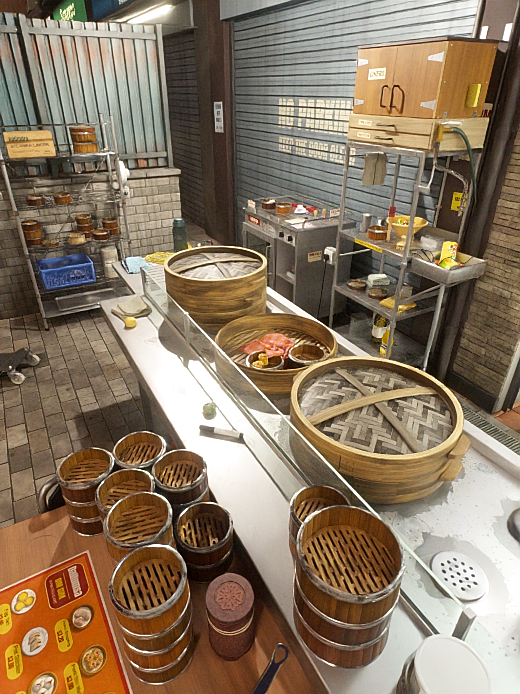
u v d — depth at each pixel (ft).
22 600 3.131
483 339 8.688
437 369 9.583
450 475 3.558
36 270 12.214
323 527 2.743
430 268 7.607
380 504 3.534
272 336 5.486
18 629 2.963
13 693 2.650
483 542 3.241
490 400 8.850
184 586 2.447
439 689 2.126
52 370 10.306
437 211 8.825
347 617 2.283
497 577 3.007
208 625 2.779
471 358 9.038
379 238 8.727
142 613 2.311
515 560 3.117
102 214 12.564
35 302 12.766
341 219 9.221
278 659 2.812
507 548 3.197
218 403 4.670
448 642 2.307
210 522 3.506
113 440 8.264
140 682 2.703
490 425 8.651
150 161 12.887
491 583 2.970
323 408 3.889
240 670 2.759
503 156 7.370
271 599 2.940
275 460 3.955
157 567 2.651
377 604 2.248
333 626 2.353
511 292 7.950
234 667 2.773
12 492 7.199
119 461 3.500
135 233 13.259
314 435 3.544
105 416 8.855
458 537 3.277
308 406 3.946
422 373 4.277
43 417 8.841
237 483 3.724
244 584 2.756
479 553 3.162
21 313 12.723
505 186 7.559
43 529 3.640
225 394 4.808
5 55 10.298
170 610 2.378
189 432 4.276
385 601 2.269
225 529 3.323
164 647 2.502
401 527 3.351
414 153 7.195
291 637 2.773
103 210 12.529
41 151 10.208
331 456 3.490
